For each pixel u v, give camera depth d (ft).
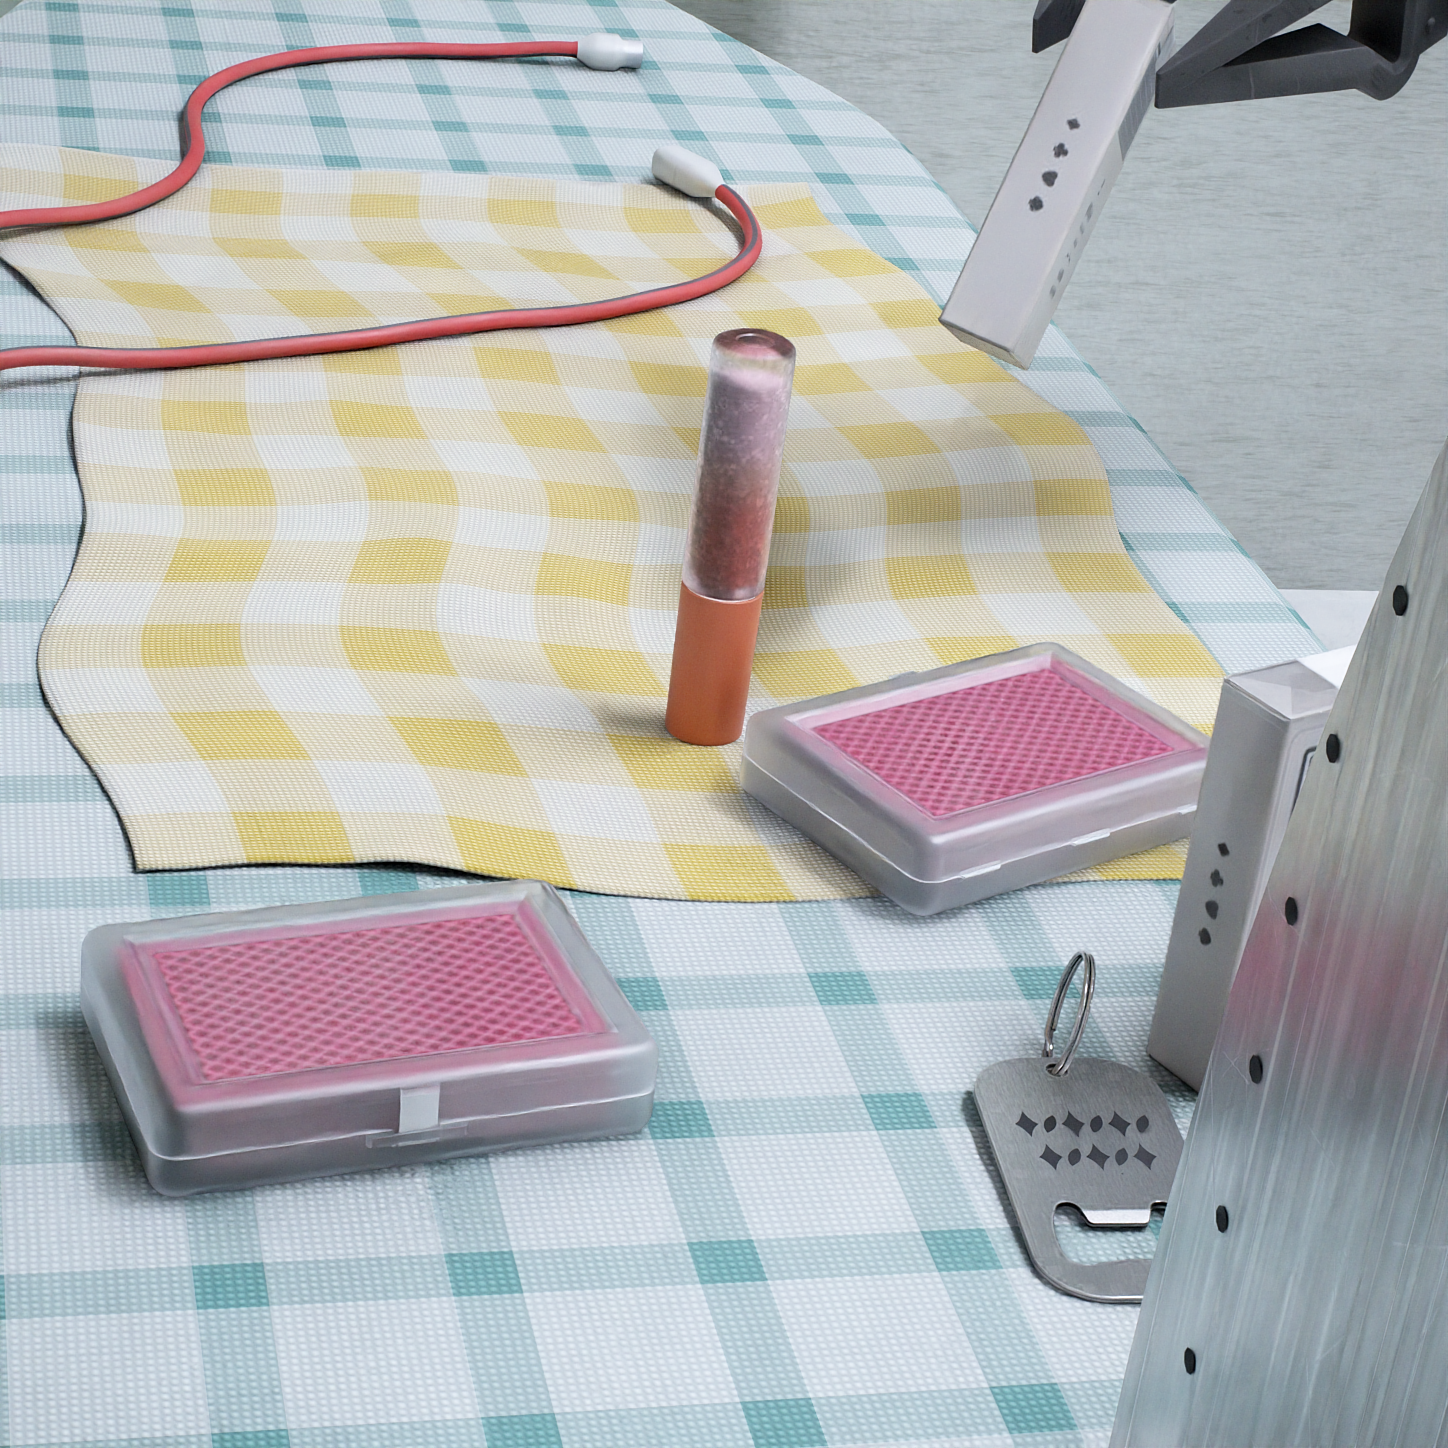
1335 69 2.604
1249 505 8.505
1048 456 3.157
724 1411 1.824
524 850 2.360
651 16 4.469
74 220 3.428
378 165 3.754
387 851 2.325
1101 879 2.417
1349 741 1.423
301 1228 1.933
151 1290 1.865
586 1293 1.907
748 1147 2.059
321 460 2.958
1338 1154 1.438
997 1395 1.863
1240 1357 1.548
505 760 2.484
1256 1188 1.528
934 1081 2.150
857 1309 1.921
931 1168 2.060
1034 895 2.388
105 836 2.320
